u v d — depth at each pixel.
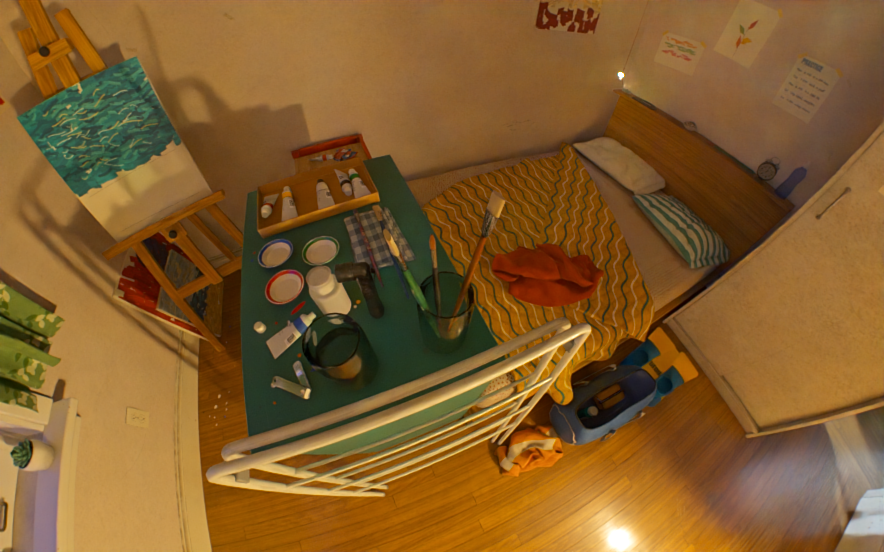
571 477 1.009
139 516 0.573
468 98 1.427
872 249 0.481
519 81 1.445
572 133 1.932
